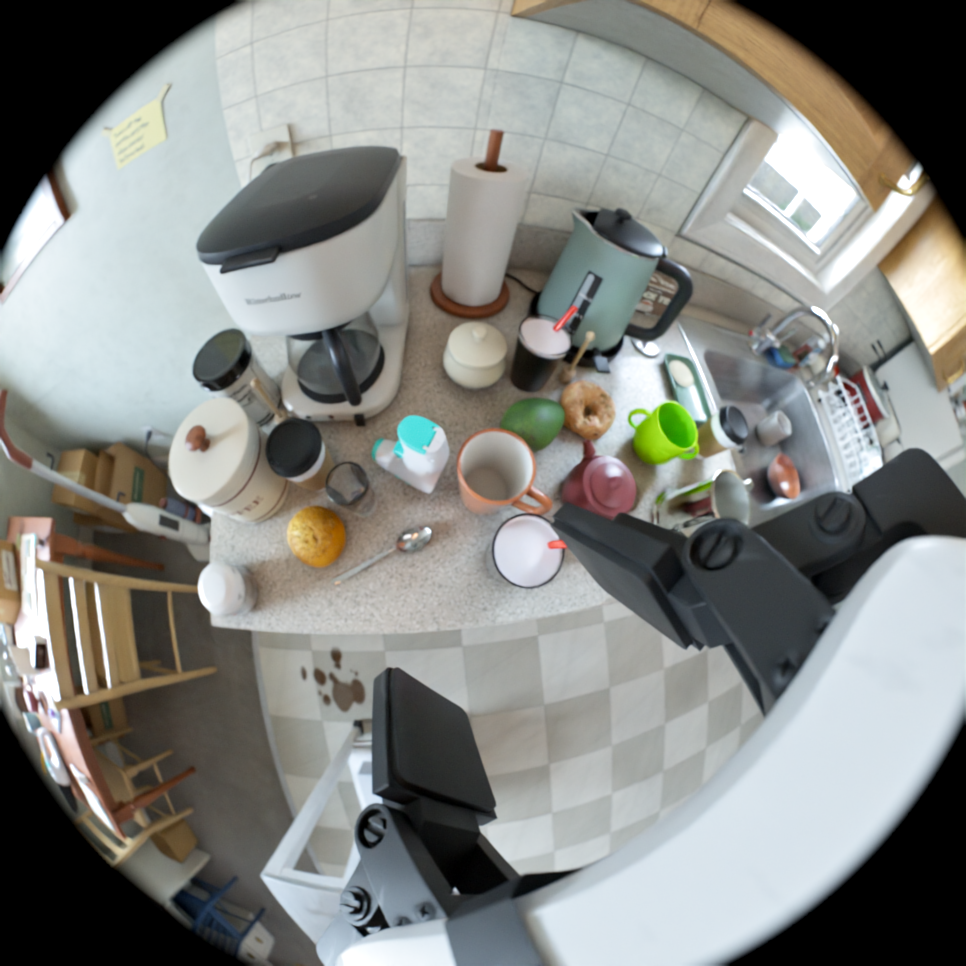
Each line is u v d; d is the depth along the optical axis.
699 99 0.176
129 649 0.544
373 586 0.366
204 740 0.799
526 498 0.427
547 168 0.367
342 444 0.413
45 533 0.324
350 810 0.847
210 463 0.256
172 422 0.854
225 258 0.152
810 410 0.664
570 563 0.409
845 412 0.687
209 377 0.280
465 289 0.464
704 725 1.155
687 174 0.332
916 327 0.234
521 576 0.303
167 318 0.464
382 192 0.189
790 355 0.653
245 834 0.629
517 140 0.317
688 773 1.055
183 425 0.261
